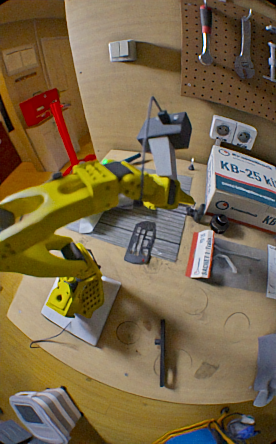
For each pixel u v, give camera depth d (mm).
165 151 183
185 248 346
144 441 301
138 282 310
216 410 440
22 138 1543
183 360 212
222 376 175
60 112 1145
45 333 246
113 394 632
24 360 719
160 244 354
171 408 532
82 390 637
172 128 163
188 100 361
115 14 145
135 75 337
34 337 237
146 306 281
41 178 1970
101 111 479
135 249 349
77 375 714
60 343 236
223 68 223
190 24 138
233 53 170
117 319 269
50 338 235
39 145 1629
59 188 138
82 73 352
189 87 310
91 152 2216
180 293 291
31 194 127
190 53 220
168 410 522
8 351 734
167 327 254
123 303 287
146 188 172
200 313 263
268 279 276
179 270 318
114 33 213
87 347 235
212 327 243
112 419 477
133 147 582
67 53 1274
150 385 186
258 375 147
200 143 469
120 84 374
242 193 301
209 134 428
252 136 333
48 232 119
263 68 161
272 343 180
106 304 278
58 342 237
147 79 341
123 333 252
